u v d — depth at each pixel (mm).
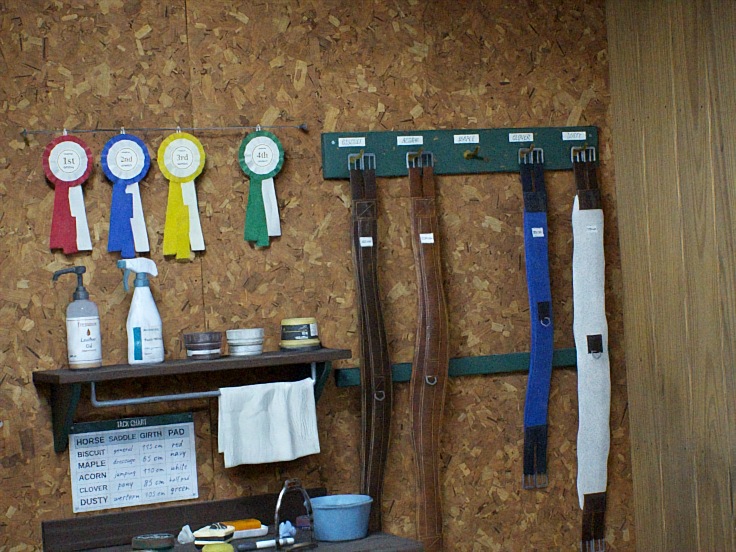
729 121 4300
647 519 4697
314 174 4350
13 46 4024
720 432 4401
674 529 4594
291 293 4319
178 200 4159
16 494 4014
